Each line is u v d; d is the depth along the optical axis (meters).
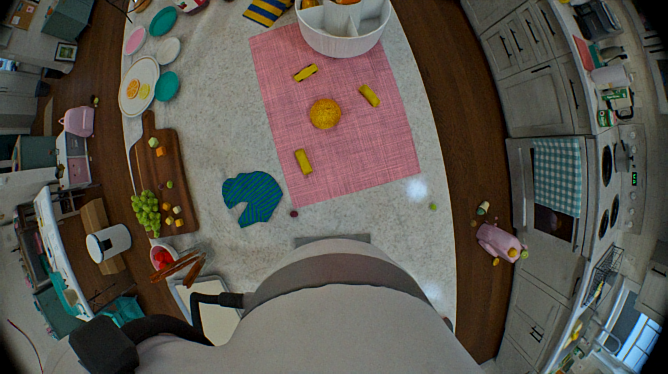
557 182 0.858
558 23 0.507
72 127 1.118
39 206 0.763
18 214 0.732
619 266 0.486
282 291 0.057
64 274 0.829
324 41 0.411
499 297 1.604
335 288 0.053
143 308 1.644
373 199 0.560
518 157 1.235
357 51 0.453
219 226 0.570
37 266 1.257
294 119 0.536
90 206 1.380
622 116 0.398
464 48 1.345
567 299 0.780
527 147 1.136
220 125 0.538
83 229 1.550
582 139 0.638
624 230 0.502
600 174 0.544
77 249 1.590
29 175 0.736
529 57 0.865
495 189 1.476
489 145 1.436
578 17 0.400
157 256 0.512
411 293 0.057
